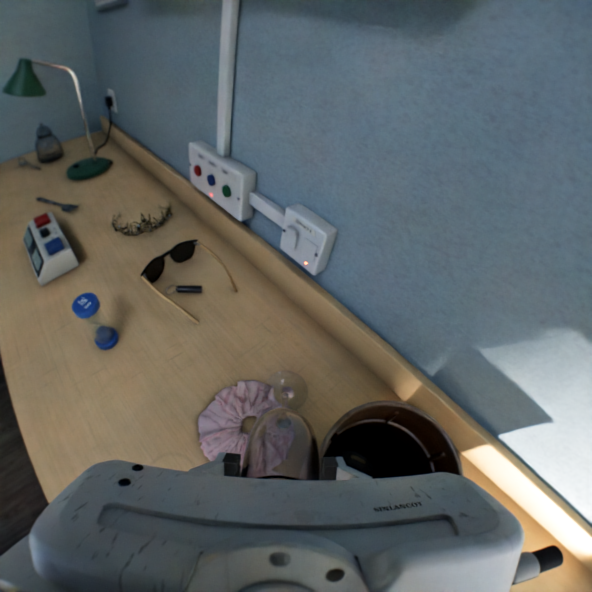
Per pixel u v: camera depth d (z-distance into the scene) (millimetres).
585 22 113
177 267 573
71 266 513
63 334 428
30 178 732
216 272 581
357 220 387
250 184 488
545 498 306
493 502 91
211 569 66
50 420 336
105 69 779
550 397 278
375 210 357
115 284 518
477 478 383
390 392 469
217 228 647
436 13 182
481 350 333
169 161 725
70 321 447
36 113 803
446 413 397
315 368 479
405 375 429
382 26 221
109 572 58
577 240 197
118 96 795
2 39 553
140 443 351
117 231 617
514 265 257
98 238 593
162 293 477
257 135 439
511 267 260
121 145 917
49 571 56
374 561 70
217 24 359
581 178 173
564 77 145
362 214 376
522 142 197
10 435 940
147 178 790
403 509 102
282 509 104
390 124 281
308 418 421
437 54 205
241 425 391
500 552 62
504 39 160
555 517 302
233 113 450
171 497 103
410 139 275
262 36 322
